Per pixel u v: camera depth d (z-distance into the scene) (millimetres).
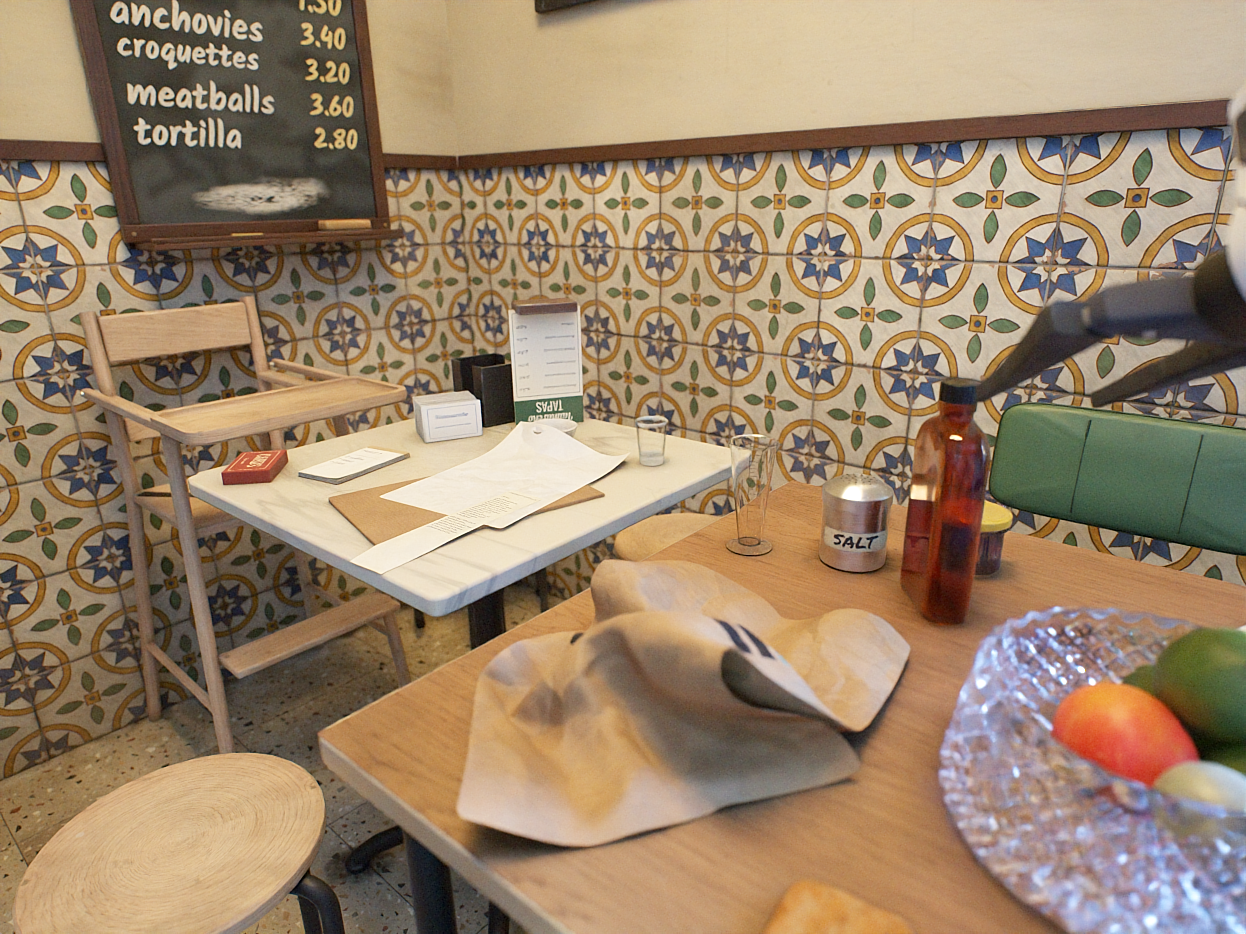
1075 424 1127
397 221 2013
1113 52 1121
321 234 1752
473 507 986
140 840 864
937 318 1382
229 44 1617
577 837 469
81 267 1529
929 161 1323
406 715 589
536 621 718
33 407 1519
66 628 1643
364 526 934
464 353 2260
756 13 1455
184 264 1664
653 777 503
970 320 1347
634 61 1658
